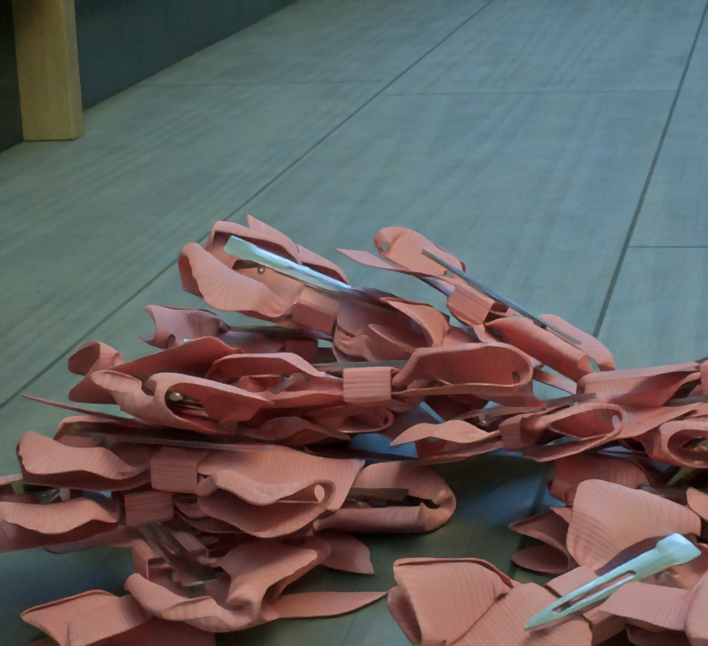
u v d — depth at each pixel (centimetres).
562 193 88.5
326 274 58.2
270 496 42.1
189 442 45.3
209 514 43.4
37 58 107.9
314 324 54.5
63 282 77.6
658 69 122.2
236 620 42.0
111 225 87.1
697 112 106.8
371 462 55.5
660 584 43.3
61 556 49.9
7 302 75.1
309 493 43.4
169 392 45.3
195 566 43.3
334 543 49.6
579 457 47.9
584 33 140.0
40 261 81.3
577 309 69.7
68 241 84.6
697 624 39.5
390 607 41.4
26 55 108.0
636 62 125.4
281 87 122.9
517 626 41.0
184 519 45.9
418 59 131.5
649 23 143.7
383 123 108.4
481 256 78.0
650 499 44.1
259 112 114.2
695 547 43.1
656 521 43.7
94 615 43.4
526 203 86.8
